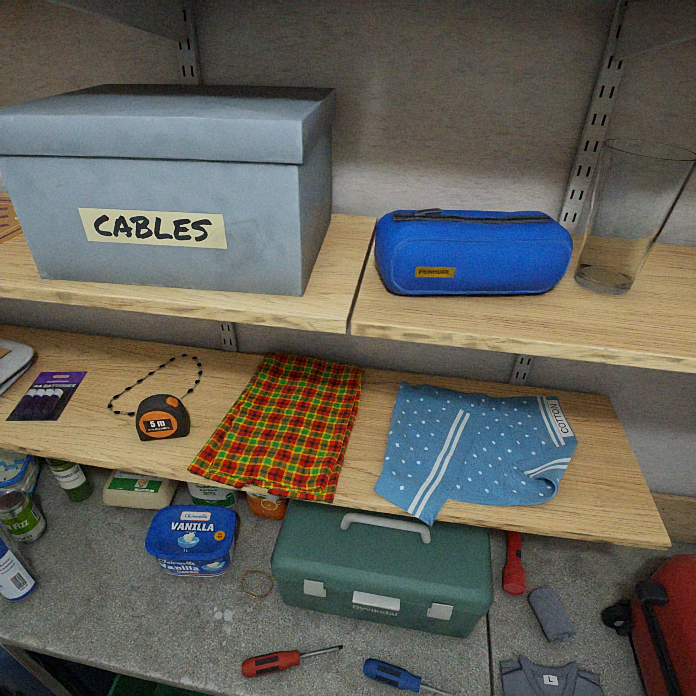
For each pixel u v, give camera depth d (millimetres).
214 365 842
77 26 600
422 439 701
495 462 671
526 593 908
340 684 774
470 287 472
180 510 944
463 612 759
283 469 640
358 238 612
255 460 651
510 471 655
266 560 956
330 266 542
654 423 836
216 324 865
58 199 445
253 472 635
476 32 539
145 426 666
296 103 454
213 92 515
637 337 436
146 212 443
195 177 418
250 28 574
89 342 891
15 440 681
